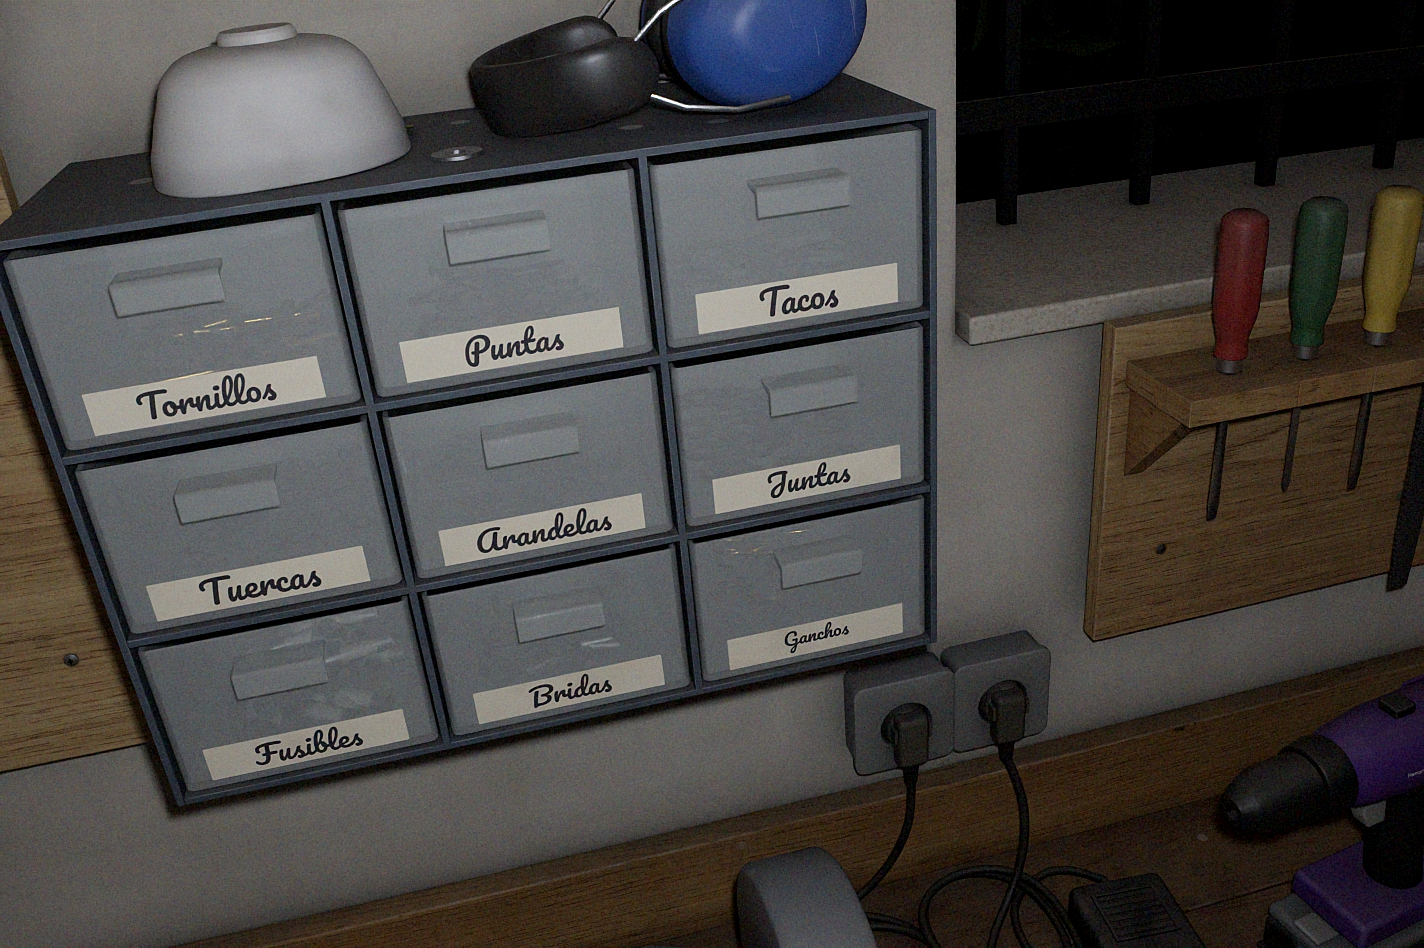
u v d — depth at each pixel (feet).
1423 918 2.753
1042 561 3.008
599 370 1.910
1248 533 2.978
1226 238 2.438
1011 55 3.023
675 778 3.015
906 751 2.948
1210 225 3.074
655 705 2.906
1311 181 3.367
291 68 1.727
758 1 1.806
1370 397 2.705
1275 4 3.162
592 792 2.971
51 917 2.749
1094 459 2.916
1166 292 2.710
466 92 2.224
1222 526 2.948
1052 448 2.872
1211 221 3.104
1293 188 3.318
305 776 2.091
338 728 2.073
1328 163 3.524
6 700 2.375
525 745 2.864
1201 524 2.928
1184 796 3.385
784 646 2.227
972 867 3.180
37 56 2.028
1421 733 2.512
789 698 2.995
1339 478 2.976
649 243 1.843
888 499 2.142
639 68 1.824
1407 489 2.854
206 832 2.754
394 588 1.988
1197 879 3.158
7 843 2.642
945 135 2.482
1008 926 3.078
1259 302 2.487
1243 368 2.590
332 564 1.943
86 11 2.019
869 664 3.011
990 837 3.262
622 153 1.777
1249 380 2.533
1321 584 3.114
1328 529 3.039
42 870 2.692
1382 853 2.731
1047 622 3.095
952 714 3.006
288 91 1.721
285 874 2.855
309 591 1.953
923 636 2.303
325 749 2.084
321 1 2.101
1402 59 3.275
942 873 3.258
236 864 2.810
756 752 3.042
